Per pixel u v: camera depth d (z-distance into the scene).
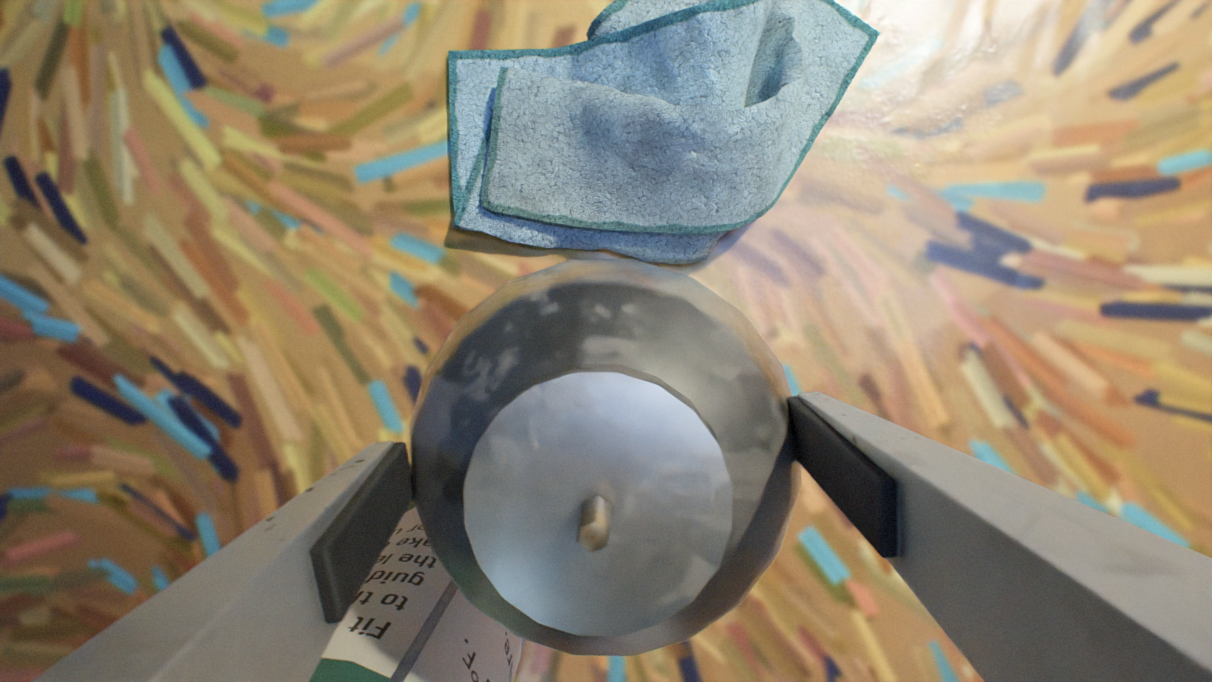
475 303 0.264
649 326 0.088
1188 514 0.256
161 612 0.053
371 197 0.263
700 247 0.241
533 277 0.101
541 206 0.245
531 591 0.079
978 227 0.253
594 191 0.241
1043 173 0.251
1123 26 0.247
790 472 0.093
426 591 0.171
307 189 0.264
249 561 0.061
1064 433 0.256
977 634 0.055
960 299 0.255
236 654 0.053
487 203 0.244
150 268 0.269
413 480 0.097
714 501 0.078
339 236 0.265
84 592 0.278
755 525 0.089
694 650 0.268
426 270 0.264
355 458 0.091
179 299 0.269
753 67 0.242
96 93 0.266
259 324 0.268
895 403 0.259
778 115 0.206
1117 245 0.251
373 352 0.267
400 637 0.148
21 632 0.281
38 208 0.270
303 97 0.262
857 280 0.257
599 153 0.237
